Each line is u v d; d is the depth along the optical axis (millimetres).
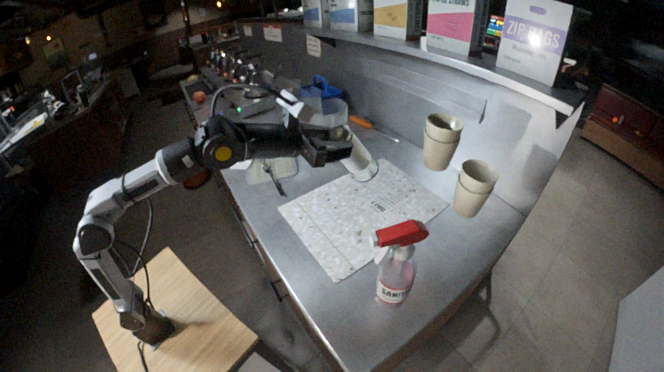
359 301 531
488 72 422
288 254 631
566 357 983
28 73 4266
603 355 909
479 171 474
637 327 791
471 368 1077
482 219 671
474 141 729
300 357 1210
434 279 554
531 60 382
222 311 607
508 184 681
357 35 692
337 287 559
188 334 555
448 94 728
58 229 1950
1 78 3090
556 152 512
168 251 753
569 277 1348
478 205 456
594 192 1925
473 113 674
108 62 5944
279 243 657
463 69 466
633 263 1284
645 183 1957
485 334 1199
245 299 1468
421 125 891
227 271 1617
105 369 1052
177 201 2161
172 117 3693
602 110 2430
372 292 544
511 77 397
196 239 1827
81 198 2319
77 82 5577
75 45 4942
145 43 6394
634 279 1188
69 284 1476
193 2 6519
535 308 1249
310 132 473
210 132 337
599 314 1101
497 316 1263
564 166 2254
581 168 2219
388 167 859
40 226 1994
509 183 677
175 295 637
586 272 1343
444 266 576
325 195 775
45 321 1200
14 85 3836
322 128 487
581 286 1278
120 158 2899
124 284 435
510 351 1099
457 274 556
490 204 711
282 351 1235
